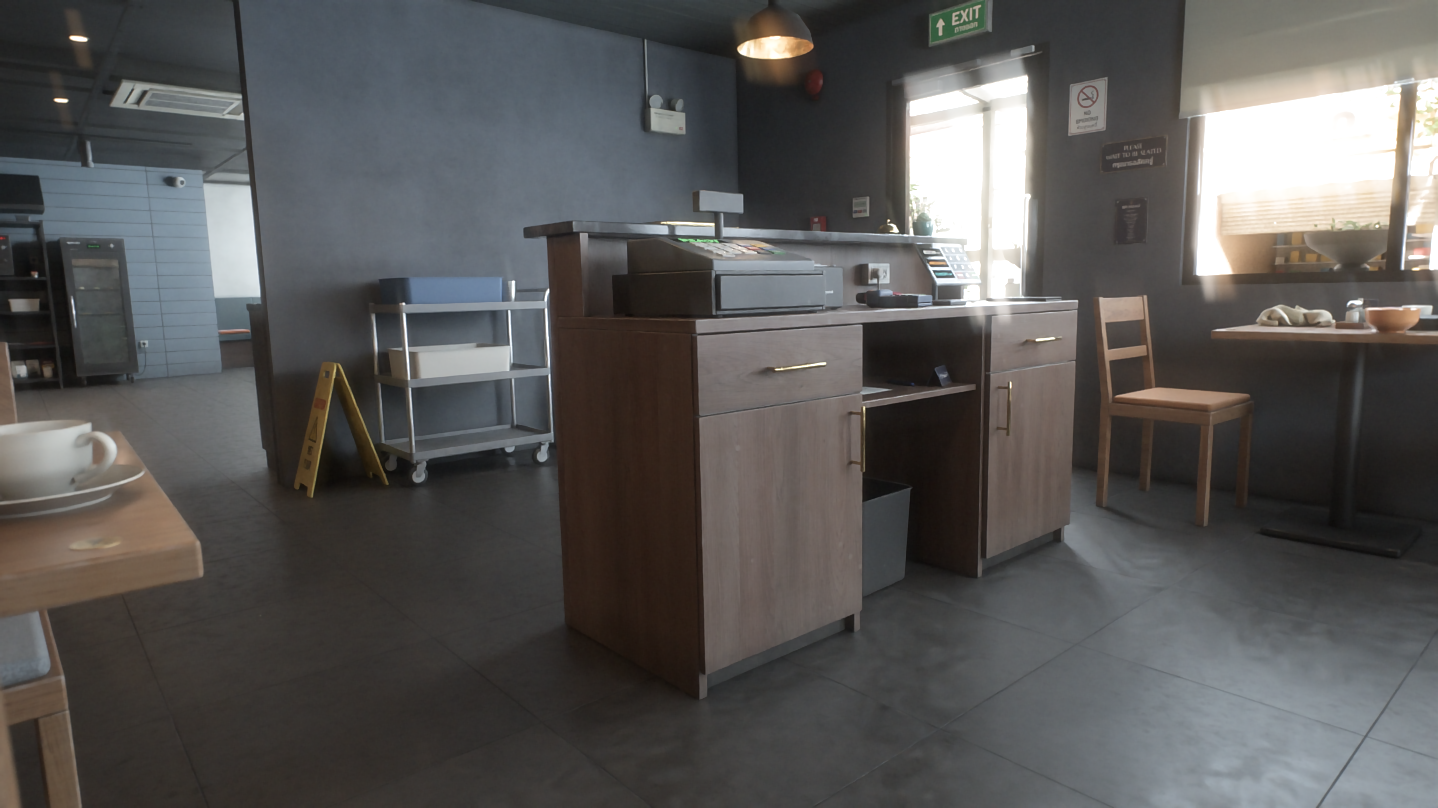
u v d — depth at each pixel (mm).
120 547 600
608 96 5069
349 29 4074
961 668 1996
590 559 2173
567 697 1893
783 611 1996
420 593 2572
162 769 1635
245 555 2989
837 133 5098
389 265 4297
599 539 2128
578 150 4965
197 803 1522
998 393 2555
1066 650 2082
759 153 5628
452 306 4026
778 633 1991
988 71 4318
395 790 1550
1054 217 4110
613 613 2112
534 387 4908
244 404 7277
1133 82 3766
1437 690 1844
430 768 1620
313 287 4067
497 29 4570
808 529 2030
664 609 1937
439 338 4504
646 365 1892
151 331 9907
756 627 1940
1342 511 2934
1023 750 1640
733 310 1868
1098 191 3934
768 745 1677
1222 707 1789
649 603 1982
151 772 1625
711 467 1805
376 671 2043
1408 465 3157
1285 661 1998
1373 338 2568
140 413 6830
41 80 6477
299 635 2271
